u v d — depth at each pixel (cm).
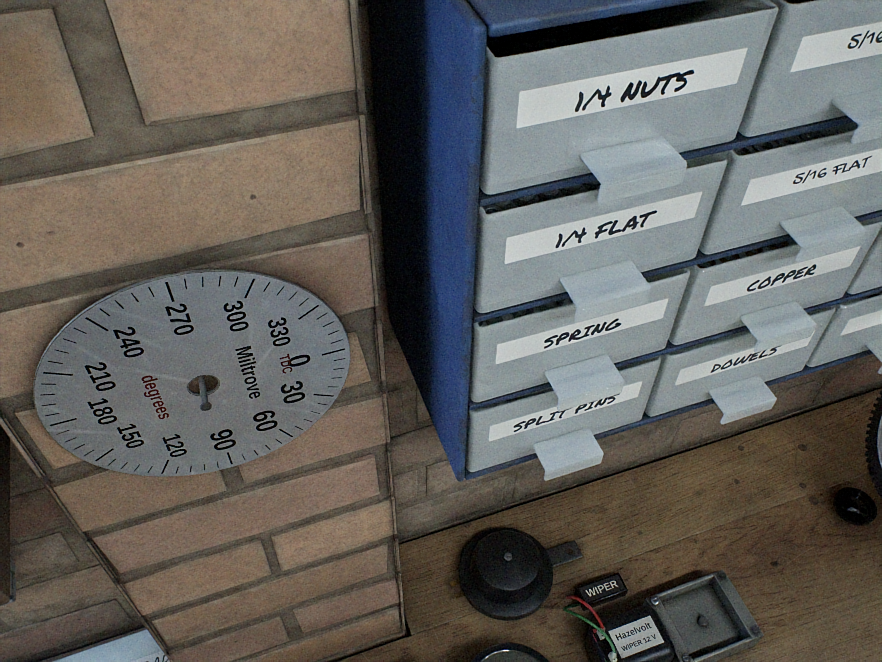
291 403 51.3
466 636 89.0
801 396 107.1
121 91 34.3
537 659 82.0
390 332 68.7
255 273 42.5
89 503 53.3
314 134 38.7
